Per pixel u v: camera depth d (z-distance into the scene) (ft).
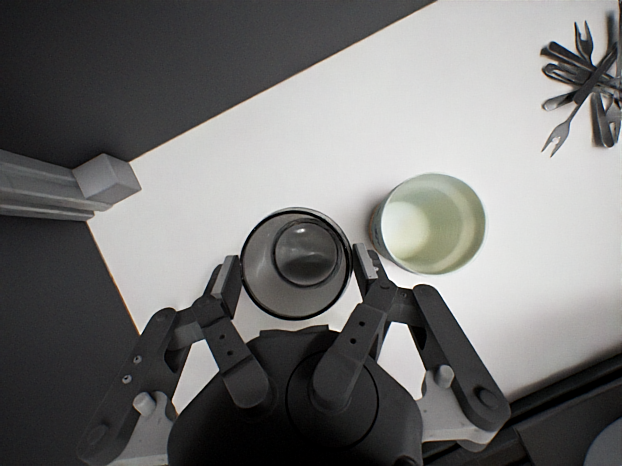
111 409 0.279
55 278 0.763
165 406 0.301
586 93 0.836
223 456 0.238
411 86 0.908
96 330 0.806
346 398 0.262
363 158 0.914
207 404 0.279
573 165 0.882
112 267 0.954
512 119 0.892
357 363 0.278
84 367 0.725
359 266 0.477
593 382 0.826
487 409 0.250
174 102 0.785
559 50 0.854
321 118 0.922
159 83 0.697
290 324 0.924
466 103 0.899
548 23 0.887
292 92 0.927
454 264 0.615
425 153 0.905
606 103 0.878
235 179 0.935
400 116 0.909
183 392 0.941
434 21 0.905
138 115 0.768
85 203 0.843
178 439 0.253
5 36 0.458
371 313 0.341
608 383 0.792
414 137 0.907
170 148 0.946
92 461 0.245
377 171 0.912
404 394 0.272
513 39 0.892
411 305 0.388
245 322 0.931
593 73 0.843
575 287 0.880
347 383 0.259
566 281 0.882
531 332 0.886
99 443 0.253
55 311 0.722
